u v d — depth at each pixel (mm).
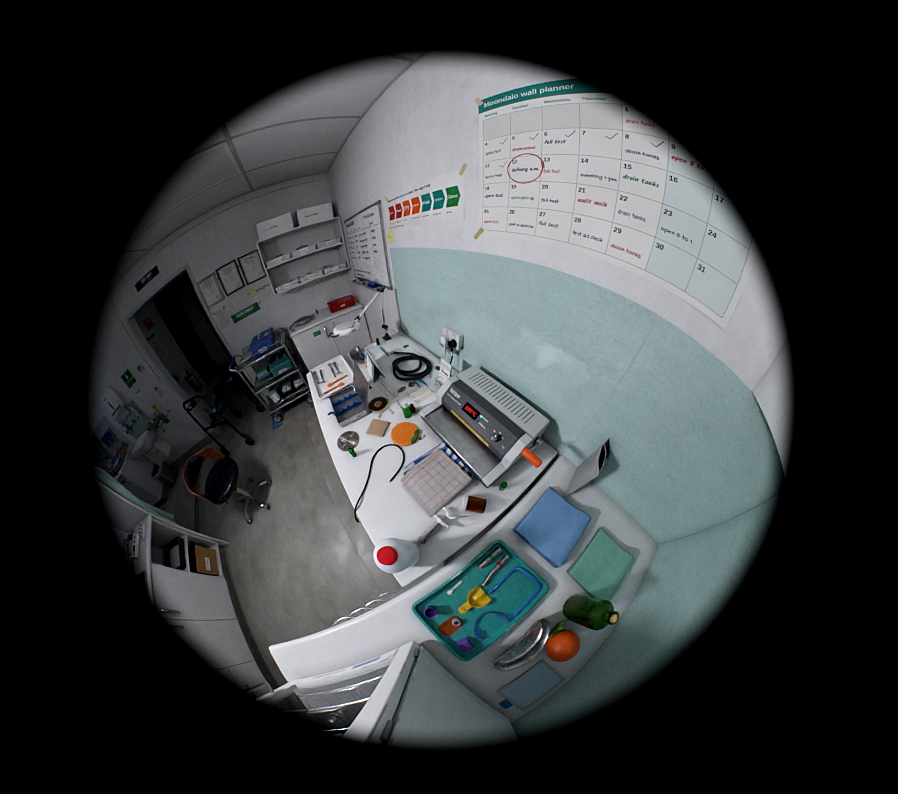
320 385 1013
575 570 379
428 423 778
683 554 205
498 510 567
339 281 1922
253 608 589
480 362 857
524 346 618
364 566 1038
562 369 535
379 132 391
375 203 775
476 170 345
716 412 171
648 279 224
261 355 1434
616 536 429
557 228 322
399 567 318
